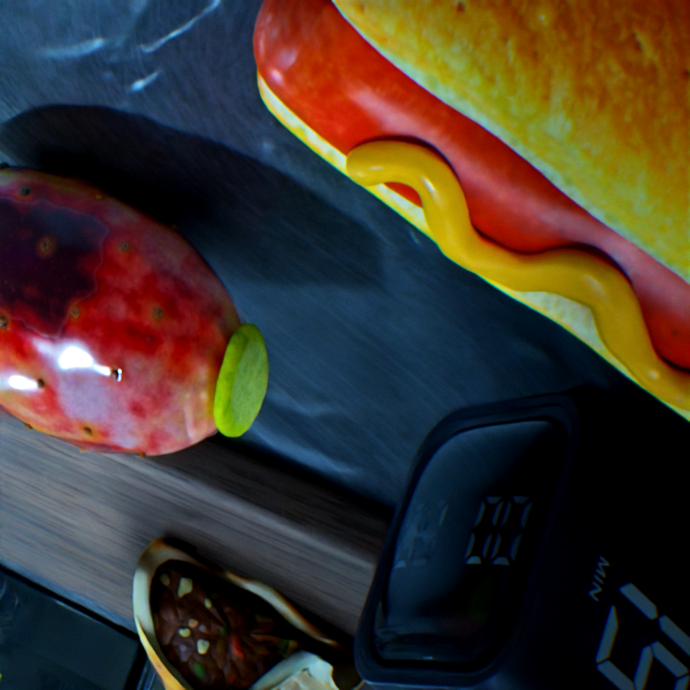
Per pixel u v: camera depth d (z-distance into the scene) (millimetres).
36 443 559
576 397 390
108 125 404
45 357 404
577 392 388
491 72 237
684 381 257
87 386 401
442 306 389
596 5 235
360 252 389
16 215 412
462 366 406
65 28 379
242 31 345
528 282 254
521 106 238
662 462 393
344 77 246
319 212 385
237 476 512
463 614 383
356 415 457
